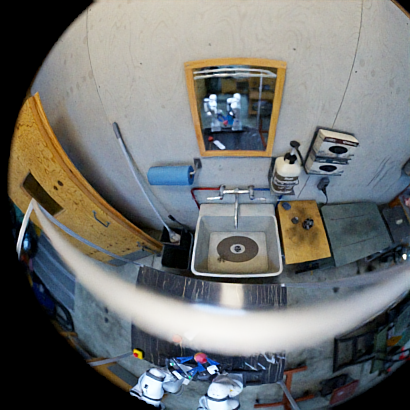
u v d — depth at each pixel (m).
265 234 1.255
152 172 0.654
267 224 1.148
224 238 1.221
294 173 0.646
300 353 0.719
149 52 0.280
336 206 1.053
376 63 0.266
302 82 0.426
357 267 1.396
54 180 0.280
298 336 0.050
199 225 0.980
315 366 0.518
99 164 0.686
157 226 1.592
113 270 1.187
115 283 0.060
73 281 0.695
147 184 0.899
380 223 0.917
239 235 1.247
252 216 1.045
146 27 0.186
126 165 0.731
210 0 0.161
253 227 1.193
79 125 0.400
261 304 0.681
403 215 0.948
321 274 1.411
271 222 1.087
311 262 1.250
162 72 0.363
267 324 0.058
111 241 0.902
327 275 1.392
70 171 0.387
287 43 0.307
